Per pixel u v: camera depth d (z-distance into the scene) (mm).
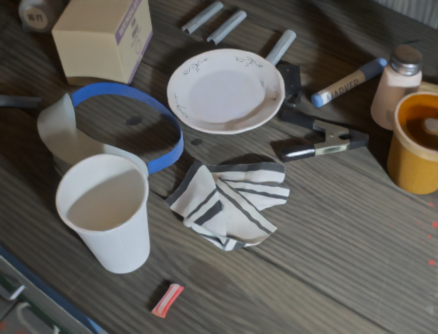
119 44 687
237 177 646
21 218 636
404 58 613
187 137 696
